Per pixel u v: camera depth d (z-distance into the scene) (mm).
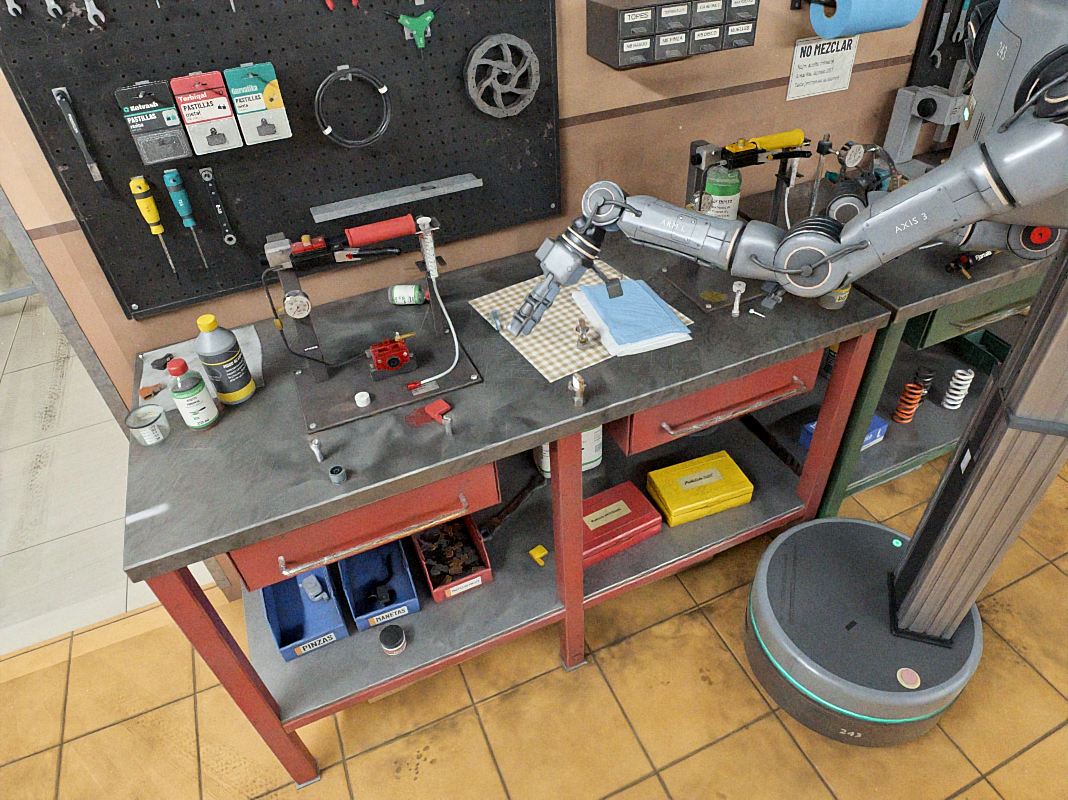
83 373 2939
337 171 1375
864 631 1533
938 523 1371
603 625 1873
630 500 1740
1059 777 1499
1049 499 2120
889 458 1891
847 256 857
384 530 1177
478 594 1623
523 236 1668
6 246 4018
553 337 1386
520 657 1812
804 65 1699
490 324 1437
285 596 1640
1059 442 1097
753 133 1765
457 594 1619
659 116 1624
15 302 3471
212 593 2018
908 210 799
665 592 1943
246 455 1164
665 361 1306
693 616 1876
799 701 1557
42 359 3044
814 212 1768
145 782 1602
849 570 1661
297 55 1223
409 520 1188
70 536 2217
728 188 1540
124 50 1112
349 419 1212
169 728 1704
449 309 1492
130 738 1687
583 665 1785
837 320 1383
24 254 1243
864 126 1906
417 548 1583
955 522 1278
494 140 1472
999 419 1149
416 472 1116
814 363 1407
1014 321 2364
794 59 1676
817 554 1703
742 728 1637
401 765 1611
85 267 1303
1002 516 1228
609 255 1642
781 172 1506
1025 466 1152
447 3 1273
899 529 2066
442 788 1566
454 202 1520
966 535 1283
